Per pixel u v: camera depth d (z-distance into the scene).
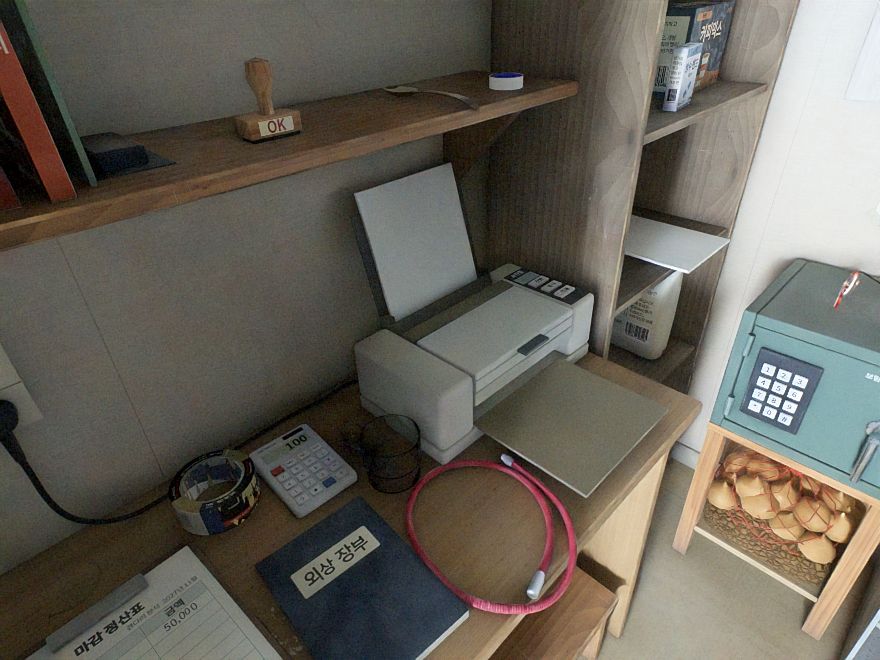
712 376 1.574
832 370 1.036
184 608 0.643
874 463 1.054
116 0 0.579
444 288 0.982
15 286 0.607
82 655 0.605
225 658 0.595
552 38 0.871
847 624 1.337
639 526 1.107
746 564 1.469
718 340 1.516
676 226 1.345
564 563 0.687
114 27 0.586
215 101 0.682
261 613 0.638
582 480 0.746
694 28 1.016
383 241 0.883
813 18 1.106
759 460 1.372
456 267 0.997
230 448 0.862
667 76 1.070
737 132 1.244
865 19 1.056
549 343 0.906
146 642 0.613
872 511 1.094
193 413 0.820
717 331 1.508
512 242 1.106
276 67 0.720
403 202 0.901
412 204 0.914
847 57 1.094
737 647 1.296
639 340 1.476
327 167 0.829
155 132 0.632
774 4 1.110
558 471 0.761
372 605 0.627
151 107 0.635
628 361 1.481
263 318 0.846
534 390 0.908
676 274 1.354
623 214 0.906
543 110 0.934
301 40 0.731
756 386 1.141
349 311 0.968
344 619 0.615
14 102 0.401
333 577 0.657
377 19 0.800
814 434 1.109
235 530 0.734
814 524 1.258
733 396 1.193
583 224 0.969
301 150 0.554
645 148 1.404
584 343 1.008
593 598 1.165
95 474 0.748
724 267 1.423
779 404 1.122
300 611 0.624
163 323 0.737
